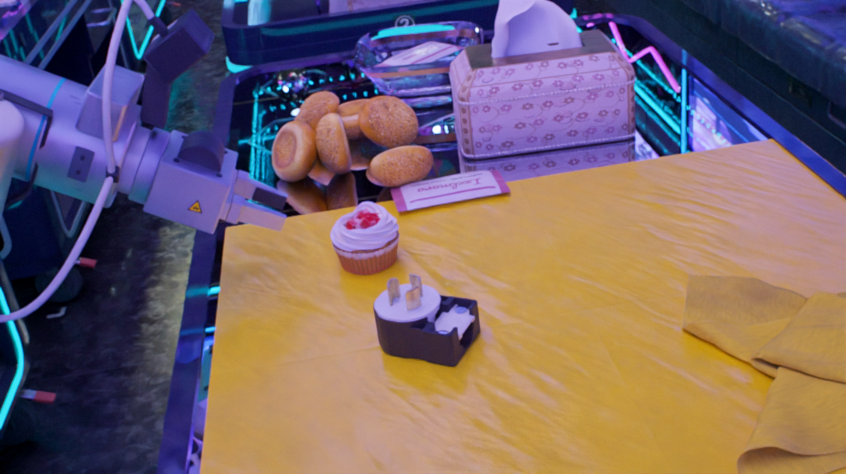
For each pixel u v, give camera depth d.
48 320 2.128
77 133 0.836
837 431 0.674
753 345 0.771
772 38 2.119
